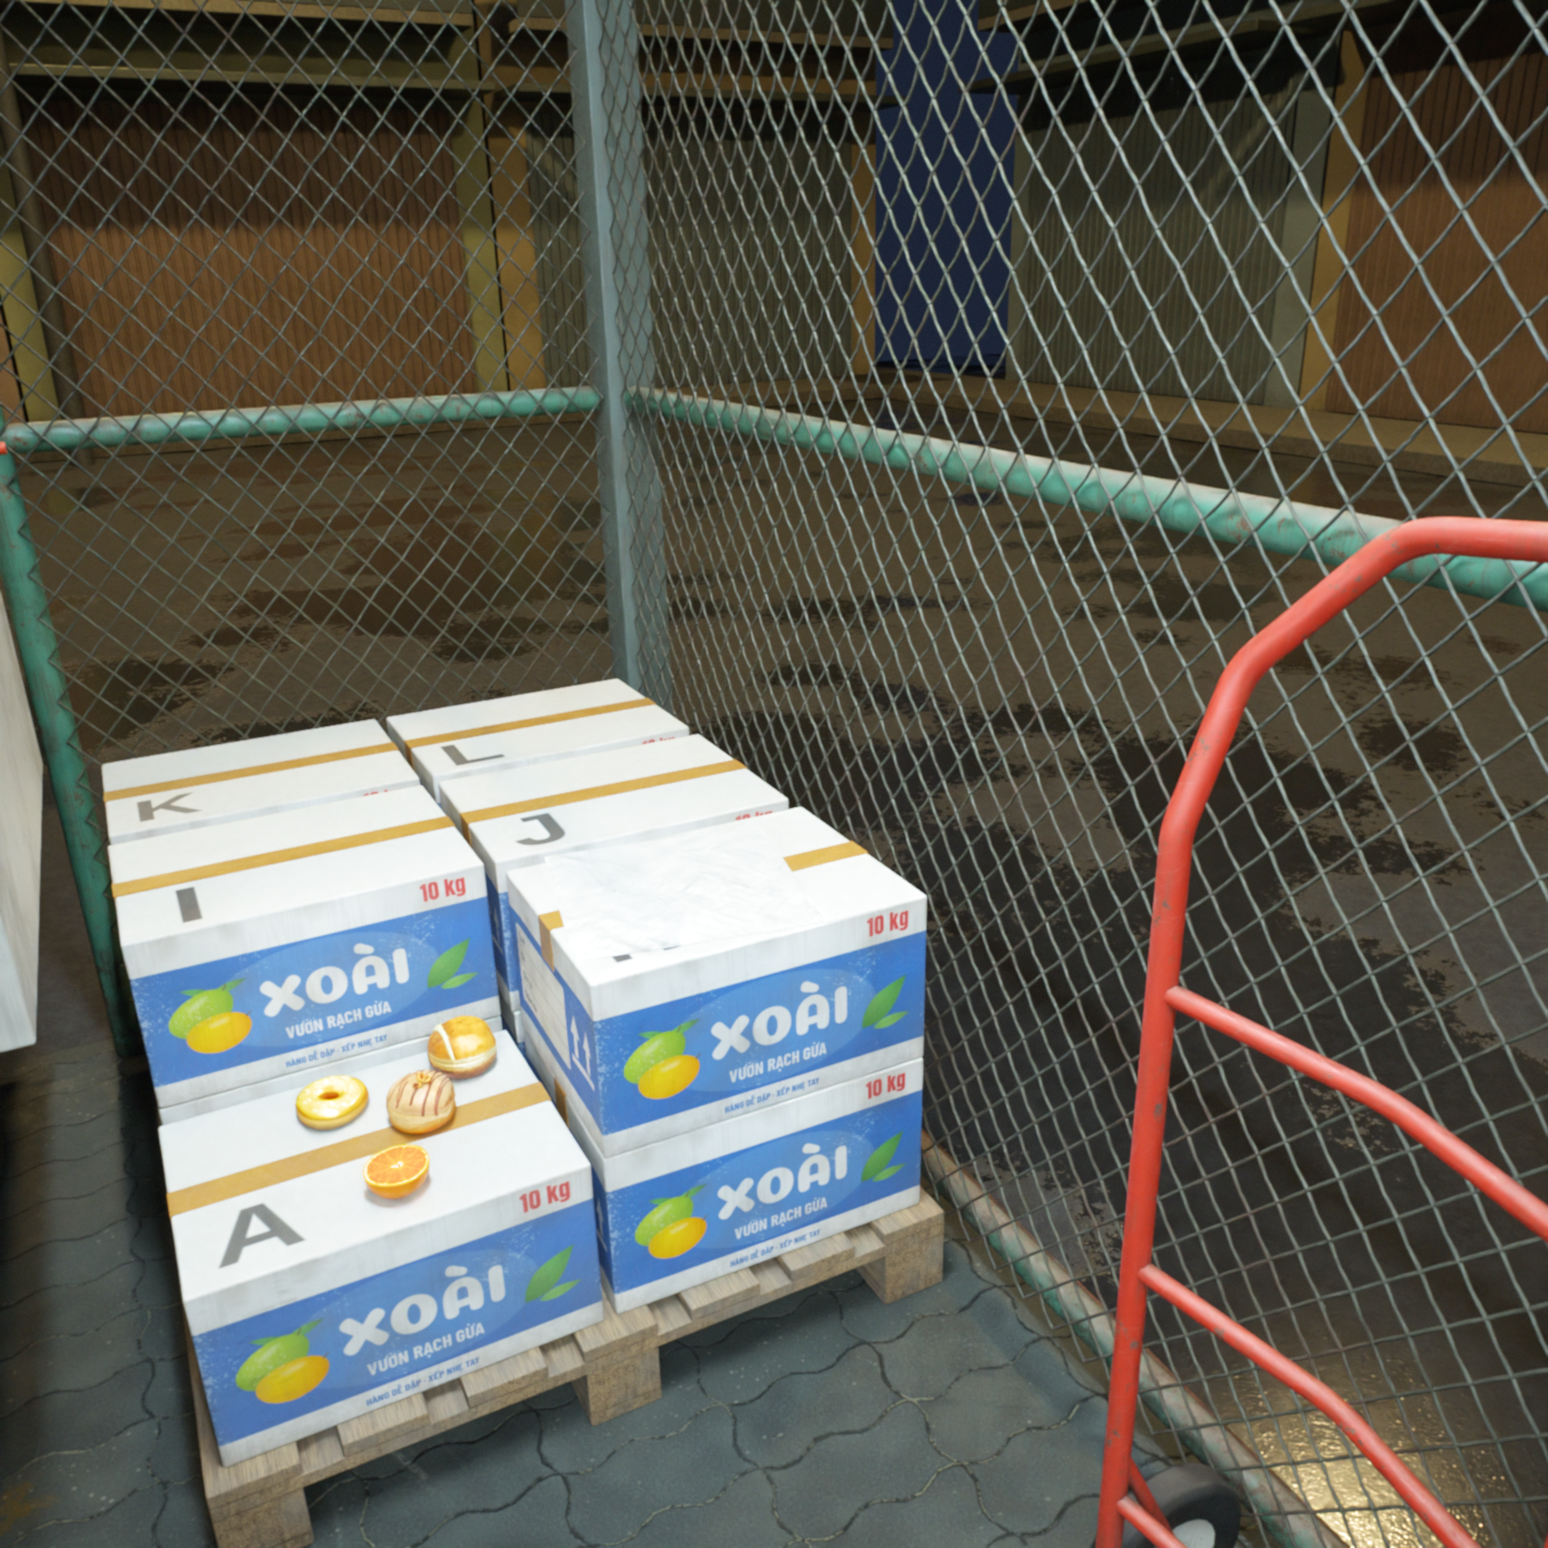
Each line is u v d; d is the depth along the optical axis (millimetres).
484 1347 1624
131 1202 2145
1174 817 986
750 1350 1821
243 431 2295
